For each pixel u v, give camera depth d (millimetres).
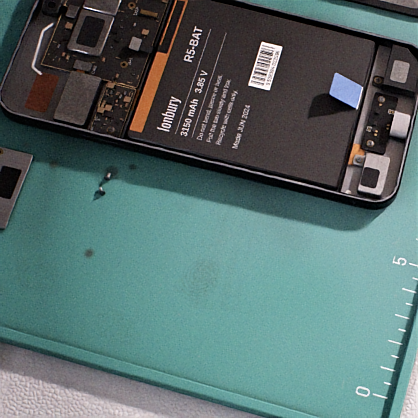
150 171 442
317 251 436
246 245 434
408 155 456
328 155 446
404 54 468
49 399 405
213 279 427
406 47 471
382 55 472
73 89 445
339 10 480
